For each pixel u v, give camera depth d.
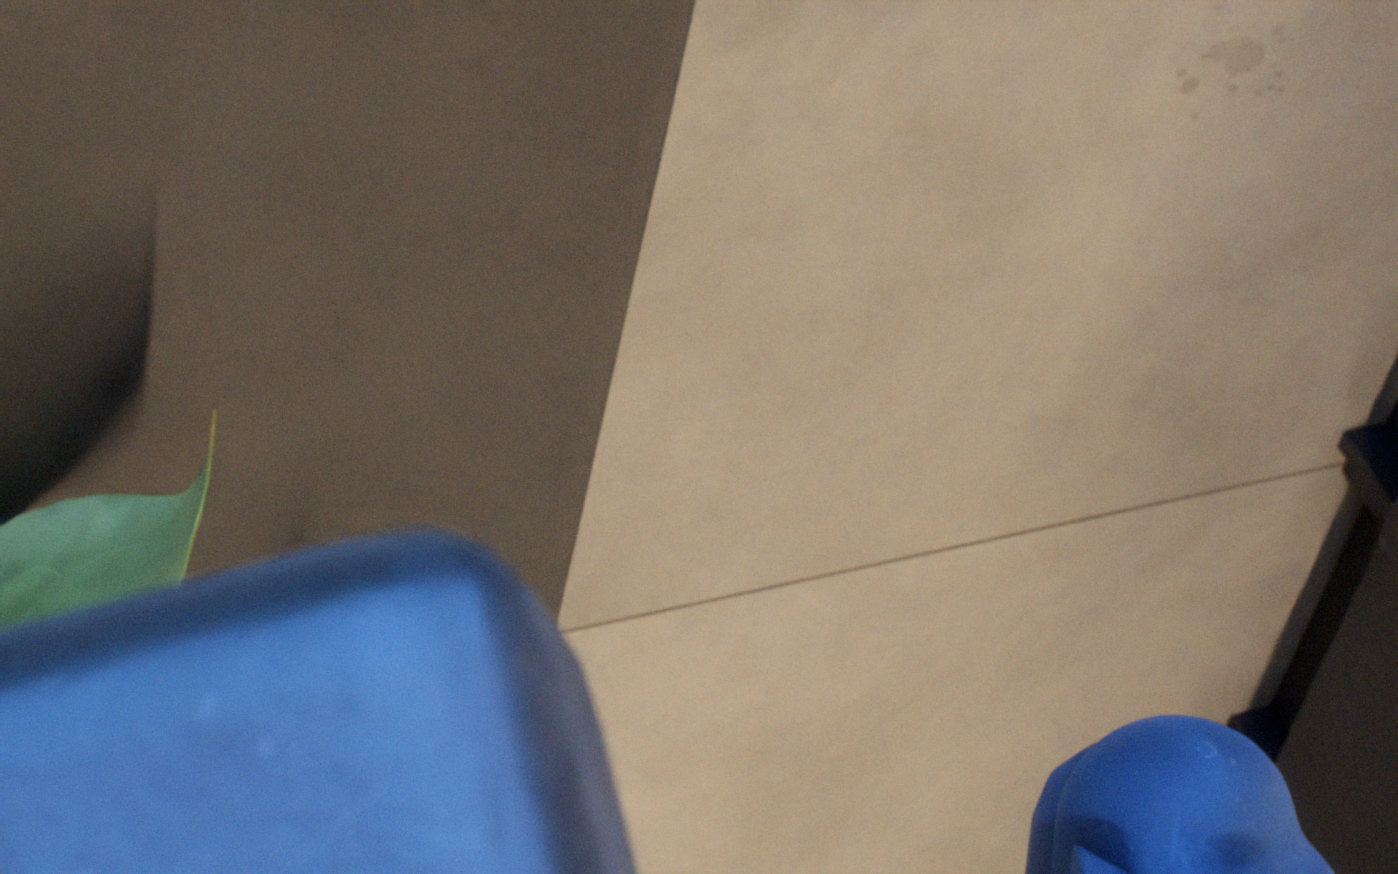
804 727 2.727
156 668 0.079
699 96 2.135
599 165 0.911
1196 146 2.374
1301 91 2.375
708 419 2.382
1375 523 2.803
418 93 0.864
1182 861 0.260
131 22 0.809
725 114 2.157
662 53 0.889
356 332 0.921
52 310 0.869
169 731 0.079
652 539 2.460
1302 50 2.342
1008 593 2.701
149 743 0.079
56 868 0.078
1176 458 2.654
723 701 2.653
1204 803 0.261
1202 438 2.648
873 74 2.185
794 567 2.557
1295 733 2.858
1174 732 0.264
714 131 2.165
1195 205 2.424
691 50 2.102
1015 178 2.320
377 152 0.874
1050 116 2.287
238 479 0.946
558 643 0.088
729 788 2.750
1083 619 2.775
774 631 2.609
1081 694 2.861
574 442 0.994
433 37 0.852
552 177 0.907
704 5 2.078
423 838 0.078
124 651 0.080
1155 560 2.752
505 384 0.962
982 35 2.199
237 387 0.918
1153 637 2.839
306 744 0.079
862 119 2.213
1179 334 2.533
